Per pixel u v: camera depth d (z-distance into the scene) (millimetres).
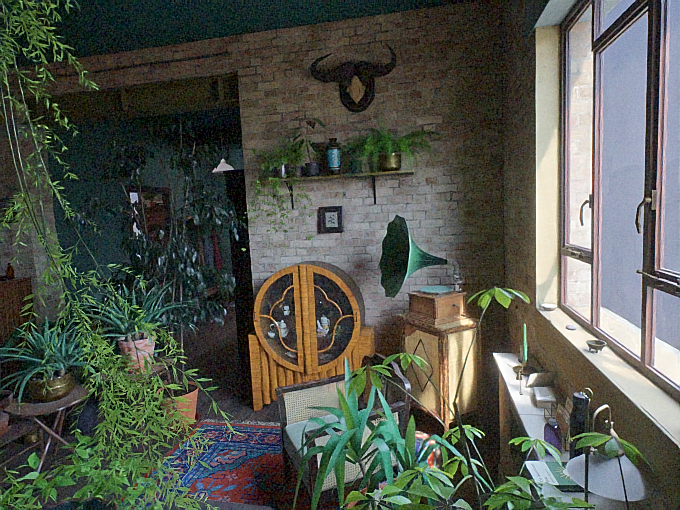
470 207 3804
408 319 3476
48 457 3461
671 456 1164
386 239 3682
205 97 4367
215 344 6277
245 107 4126
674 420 1258
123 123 6300
